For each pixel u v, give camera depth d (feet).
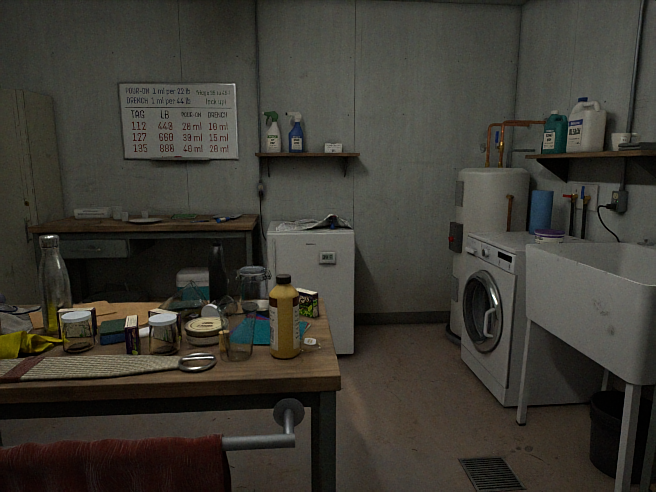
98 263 10.564
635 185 6.996
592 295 5.095
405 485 5.692
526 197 9.482
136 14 9.658
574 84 8.468
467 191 9.600
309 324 3.953
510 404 7.456
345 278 9.051
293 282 8.972
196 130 10.157
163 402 3.034
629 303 4.522
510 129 10.838
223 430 6.879
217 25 9.841
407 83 10.427
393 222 11.007
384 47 10.235
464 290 8.689
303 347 3.486
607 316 4.866
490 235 8.445
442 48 10.350
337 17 10.028
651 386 6.729
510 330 7.206
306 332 3.799
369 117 10.494
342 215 10.865
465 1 10.063
